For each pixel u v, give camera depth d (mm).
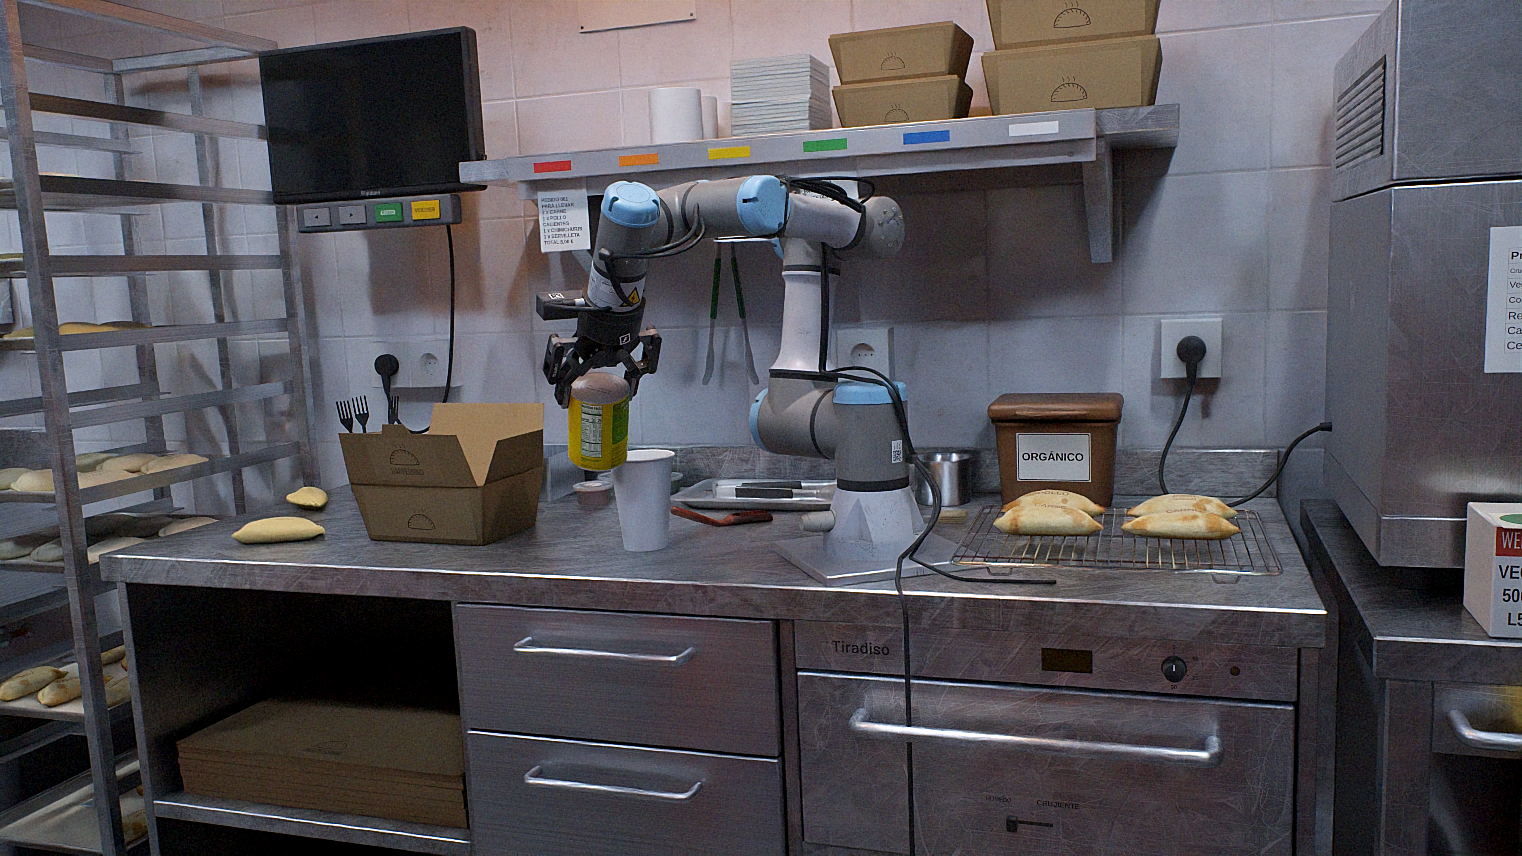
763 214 1270
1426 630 1110
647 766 1461
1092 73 1529
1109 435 1659
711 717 1422
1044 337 1817
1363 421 1331
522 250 2079
